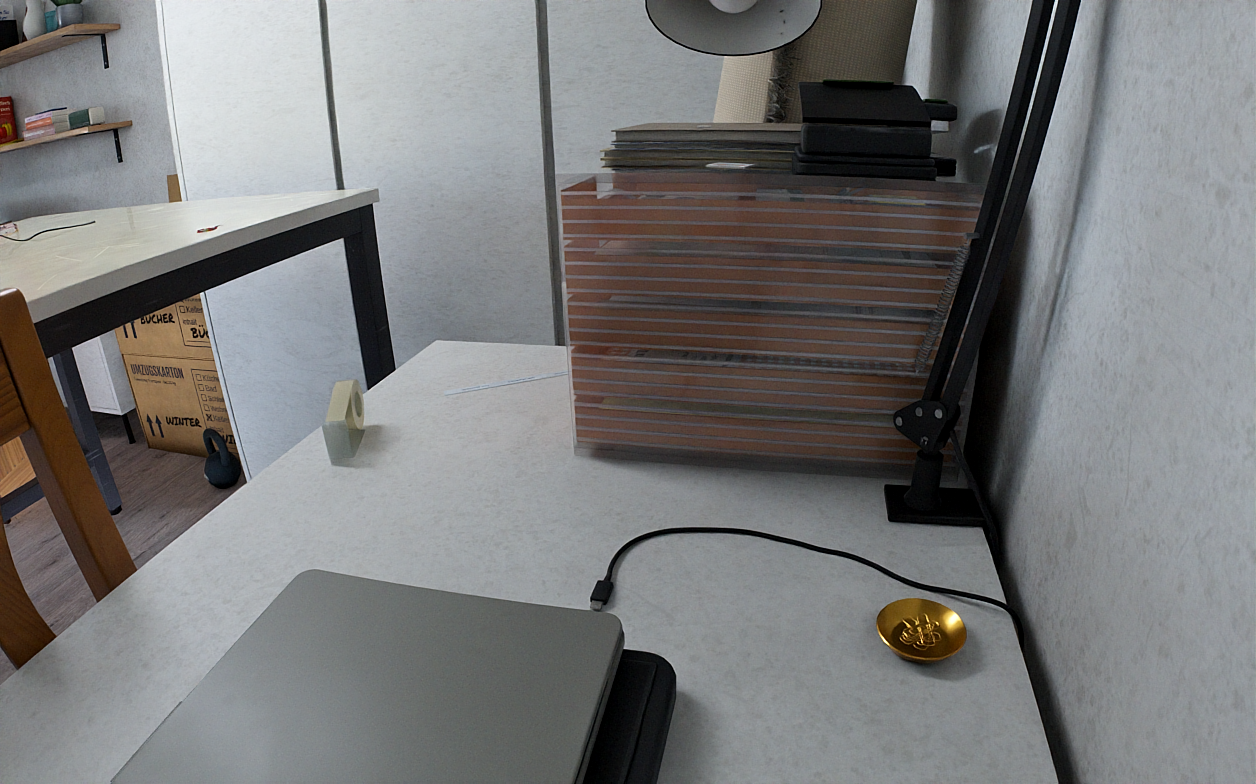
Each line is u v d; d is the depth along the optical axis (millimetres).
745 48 734
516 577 494
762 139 626
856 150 516
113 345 2125
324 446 686
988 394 616
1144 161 312
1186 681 240
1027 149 392
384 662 356
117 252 848
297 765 288
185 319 1973
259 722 311
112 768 313
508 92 1265
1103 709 312
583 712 327
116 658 394
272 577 487
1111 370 354
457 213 1378
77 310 693
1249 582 209
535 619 392
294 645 365
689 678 401
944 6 809
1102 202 369
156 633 421
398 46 1272
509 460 655
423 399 790
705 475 622
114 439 2306
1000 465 561
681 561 509
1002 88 573
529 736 313
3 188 2470
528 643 373
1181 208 276
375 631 379
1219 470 239
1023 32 503
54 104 2244
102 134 2242
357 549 524
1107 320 362
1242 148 224
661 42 1175
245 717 313
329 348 1571
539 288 1400
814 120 522
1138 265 323
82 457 489
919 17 1000
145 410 2172
